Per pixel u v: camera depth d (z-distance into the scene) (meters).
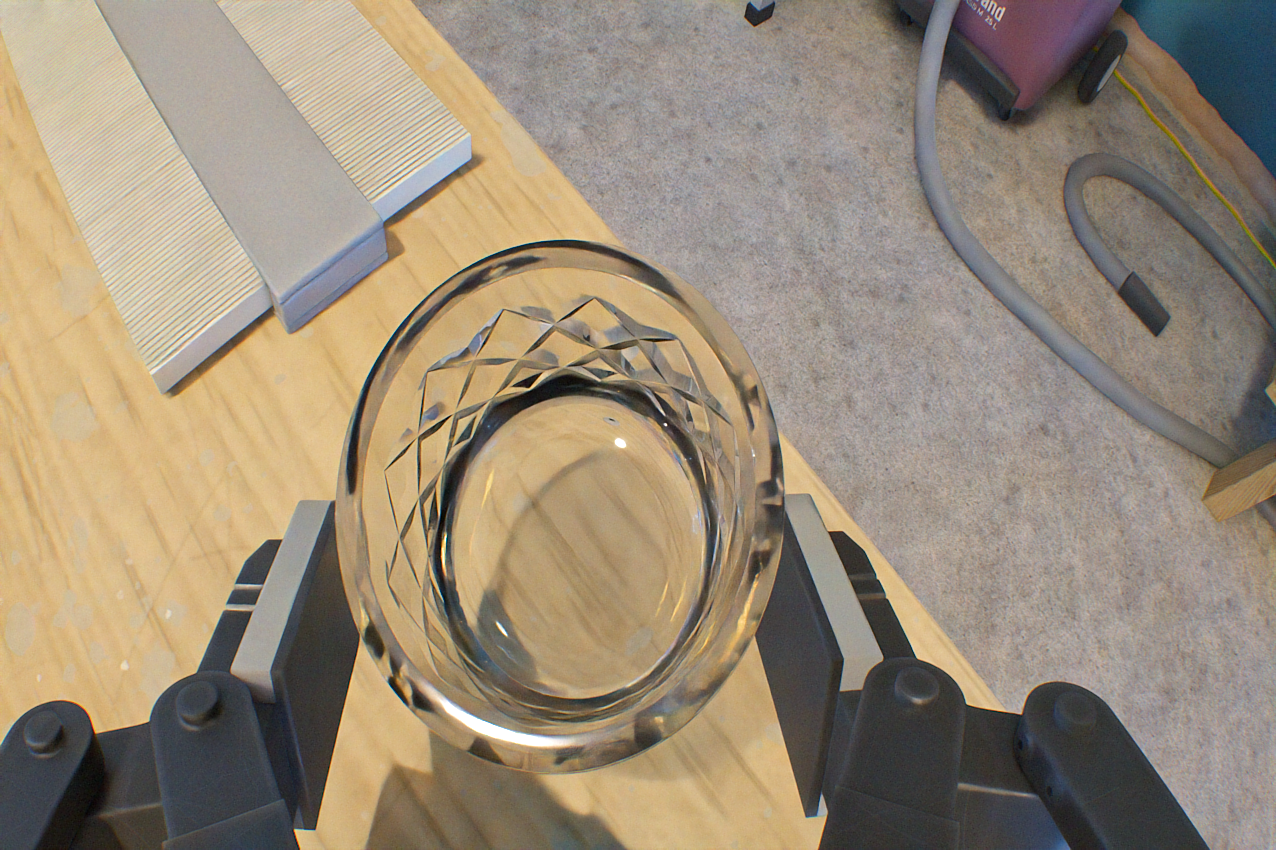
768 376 1.193
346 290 0.215
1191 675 1.085
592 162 1.313
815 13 1.547
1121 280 1.342
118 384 0.196
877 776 0.082
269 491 0.191
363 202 0.210
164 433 0.193
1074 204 1.397
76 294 0.205
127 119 0.217
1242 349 1.371
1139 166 1.527
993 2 1.323
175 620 0.175
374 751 0.171
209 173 0.209
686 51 1.449
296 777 0.099
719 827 0.174
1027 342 1.288
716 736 0.182
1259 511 1.212
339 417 0.201
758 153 1.369
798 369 1.205
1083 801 0.078
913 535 1.121
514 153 0.242
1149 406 1.230
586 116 1.352
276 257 0.201
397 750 0.172
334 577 0.118
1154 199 1.480
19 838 0.066
